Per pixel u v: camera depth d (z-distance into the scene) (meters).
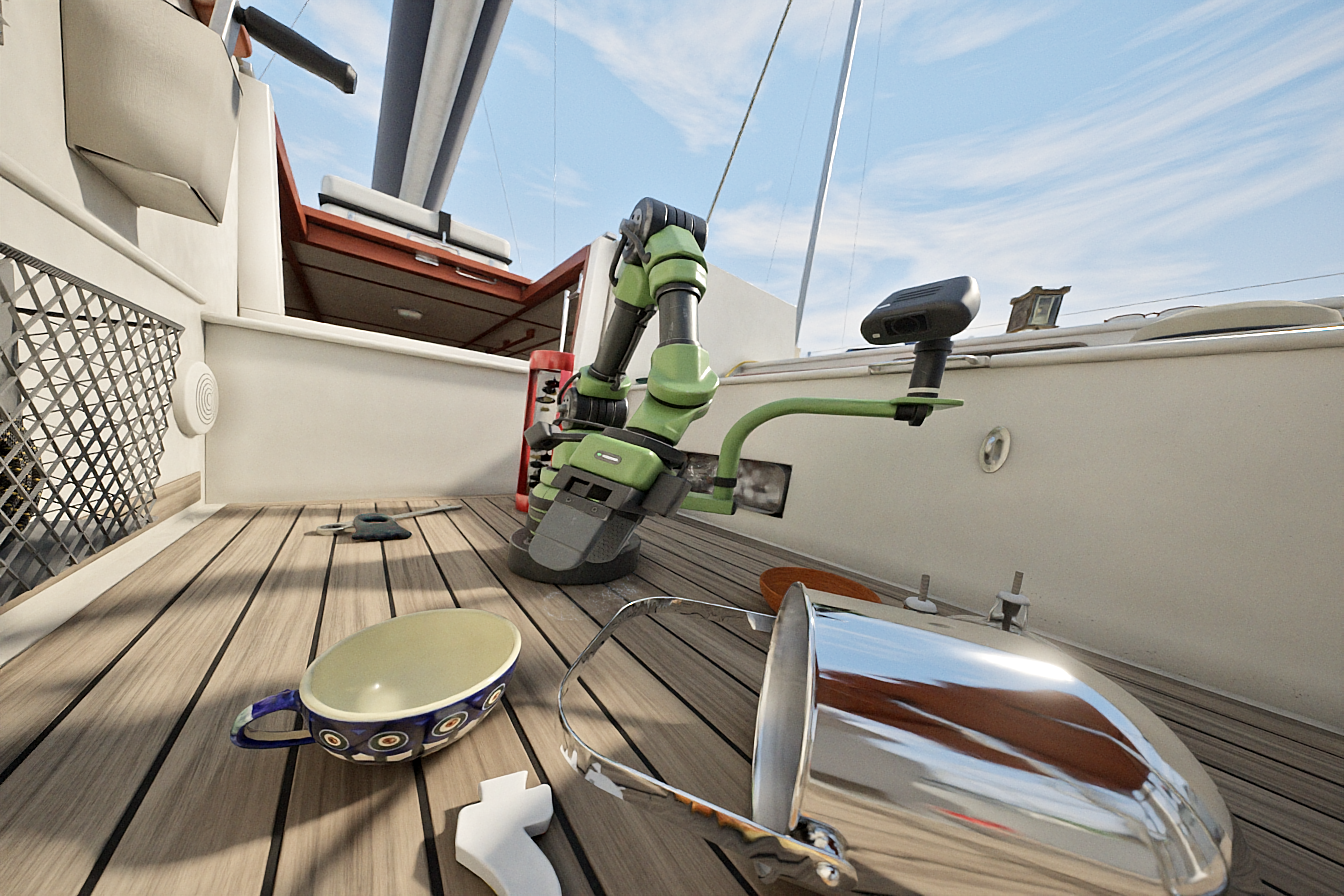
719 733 0.242
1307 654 0.320
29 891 0.139
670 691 0.278
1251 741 0.276
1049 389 0.446
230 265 0.731
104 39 0.328
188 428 0.561
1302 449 0.325
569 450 0.468
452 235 1.780
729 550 0.643
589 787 0.198
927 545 0.534
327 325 0.878
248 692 0.242
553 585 0.442
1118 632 0.399
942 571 0.520
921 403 0.376
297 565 0.437
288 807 0.176
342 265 1.623
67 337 0.337
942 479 0.524
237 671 0.260
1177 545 0.372
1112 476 0.406
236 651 0.280
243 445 0.678
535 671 0.286
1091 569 0.415
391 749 0.178
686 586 0.472
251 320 0.643
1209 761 0.253
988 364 0.493
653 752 0.223
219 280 0.680
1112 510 0.405
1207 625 0.358
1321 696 0.315
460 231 1.792
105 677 0.244
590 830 0.177
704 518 0.877
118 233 0.399
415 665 0.258
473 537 0.594
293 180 1.069
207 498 0.663
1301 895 0.175
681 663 0.312
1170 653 0.373
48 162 0.308
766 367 1.511
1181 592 0.369
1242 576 0.344
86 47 0.322
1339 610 0.310
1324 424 0.318
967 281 0.329
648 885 0.157
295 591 0.377
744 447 0.794
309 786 0.186
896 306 0.350
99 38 0.326
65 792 0.174
